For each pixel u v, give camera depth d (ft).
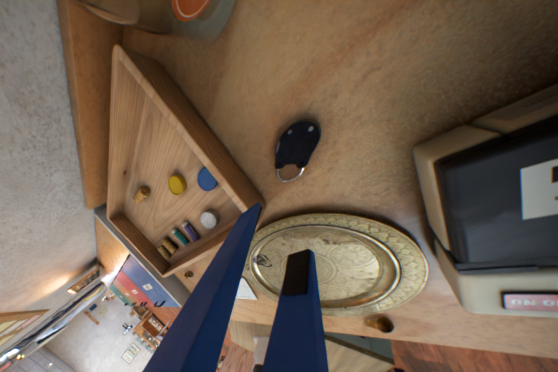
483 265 0.321
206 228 0.955
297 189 0.583
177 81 0.594
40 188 0.979
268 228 0.712
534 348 0.479
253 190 0.637
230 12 0.424
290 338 0.227
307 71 0.410
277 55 0.422
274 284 0.944
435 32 0.299
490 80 0.297
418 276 0.509
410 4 0.296
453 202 0.287
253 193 0.626
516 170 0.236
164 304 2.246
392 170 0.428
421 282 0.513
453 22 0.286
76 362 16.397
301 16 0.368
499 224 0.272
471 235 0.296
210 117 0.603
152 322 20.212
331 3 0.338
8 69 0.521
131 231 1.451
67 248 1.955
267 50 0.427
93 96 0.702
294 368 0.200
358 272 0.632
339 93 0.402
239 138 0.590
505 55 0.278
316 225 0.592
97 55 0.597
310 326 0.214
